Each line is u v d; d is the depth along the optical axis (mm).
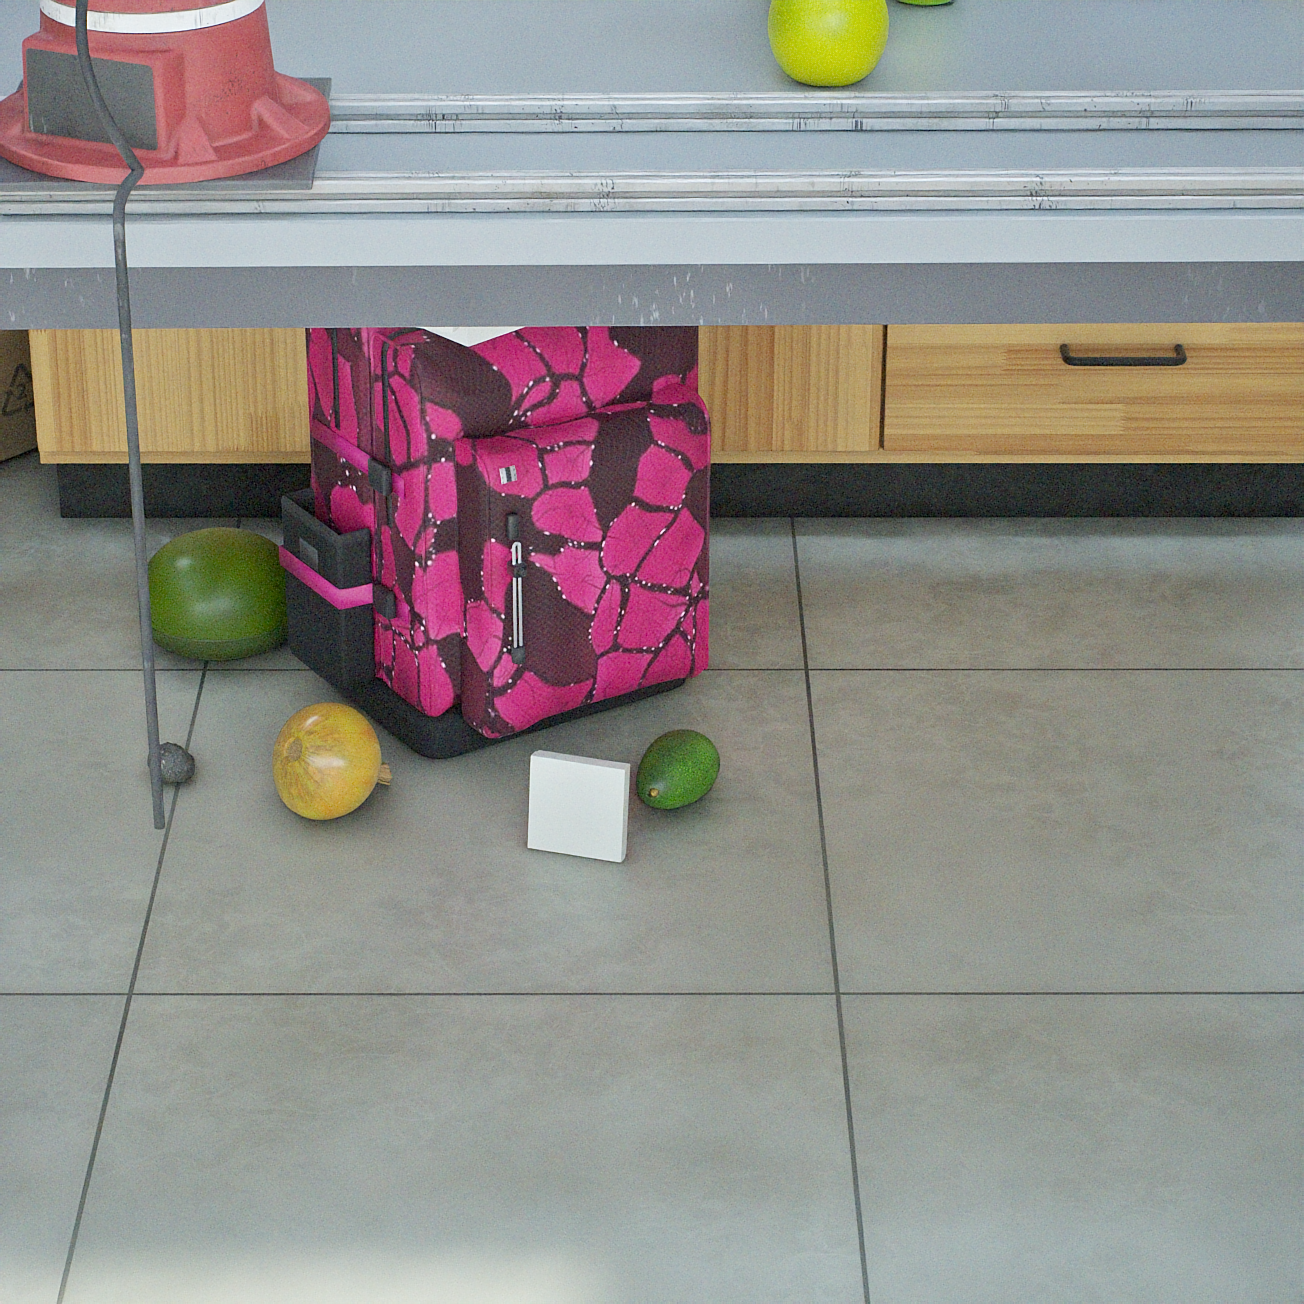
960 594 3721
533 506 3245
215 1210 2754
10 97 2230
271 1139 2839
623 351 3316
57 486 3958
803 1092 2900
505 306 2175
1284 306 2186
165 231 2138
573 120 2280
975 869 3219
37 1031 2977
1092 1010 3011
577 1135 2845
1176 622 3664
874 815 3306
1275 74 2395
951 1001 3023
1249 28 2487
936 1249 2712
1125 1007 3015
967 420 3773
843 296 2177
